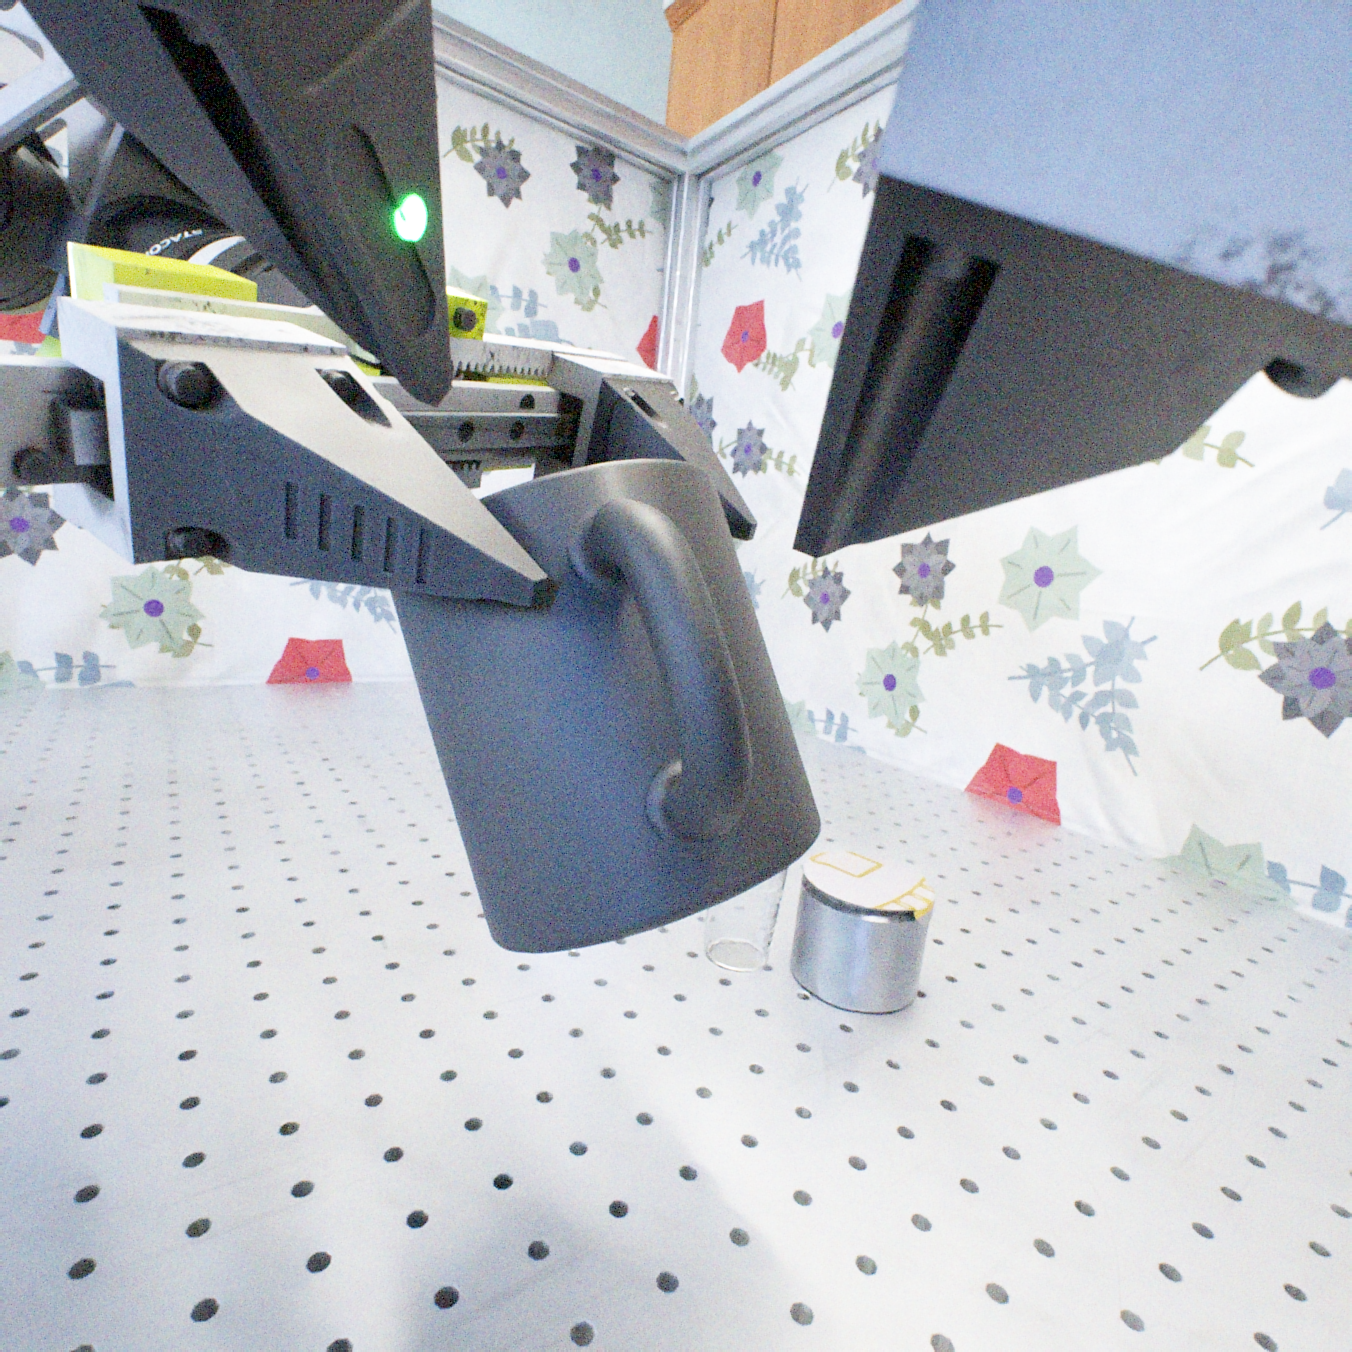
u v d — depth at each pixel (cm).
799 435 83.2
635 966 33.4
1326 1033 33.1
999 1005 33.2
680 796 12.8
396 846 43.1
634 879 13.9
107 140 25.5
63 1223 18.5
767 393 87.4
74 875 35.7
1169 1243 21.4
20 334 62.6
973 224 5.2
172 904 34.2
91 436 12.3
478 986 30.7
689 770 11.9
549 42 219.5
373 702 76.3
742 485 91.4
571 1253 19.4
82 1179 19.8
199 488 12.3
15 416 11.8
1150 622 53.8
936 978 34.9
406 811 48.5
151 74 7.5
